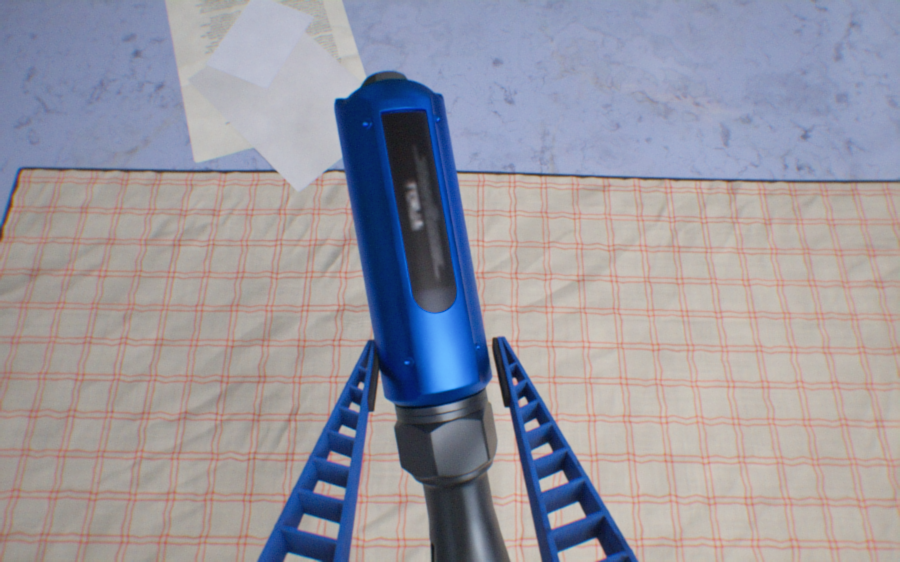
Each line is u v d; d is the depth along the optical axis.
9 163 0.483
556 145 0.497
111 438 0.408
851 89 0.522
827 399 0.425
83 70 0.516
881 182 0.488
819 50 0.536
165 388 0.421
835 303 0.451
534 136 0.500
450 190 0.153
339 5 0.545
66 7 0.540
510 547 0.386
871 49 0.537
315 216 0.470
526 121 0.505
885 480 0.406
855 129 0.507
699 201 0.479
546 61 0.527
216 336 0.434
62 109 0.502
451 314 0.145
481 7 0.548
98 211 0.468
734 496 0.401
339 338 0.435
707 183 0.485
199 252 0.457
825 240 0.469
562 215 0.473
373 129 0.144
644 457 0.409
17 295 0.443
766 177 0.489
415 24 0.540
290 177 0.481
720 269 0.459
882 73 0.528
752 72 0.526
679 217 0.474
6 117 0.498
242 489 0.398
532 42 0.534
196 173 0.481
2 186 0.476
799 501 0.401
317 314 0.441
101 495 0.395
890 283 0.457
